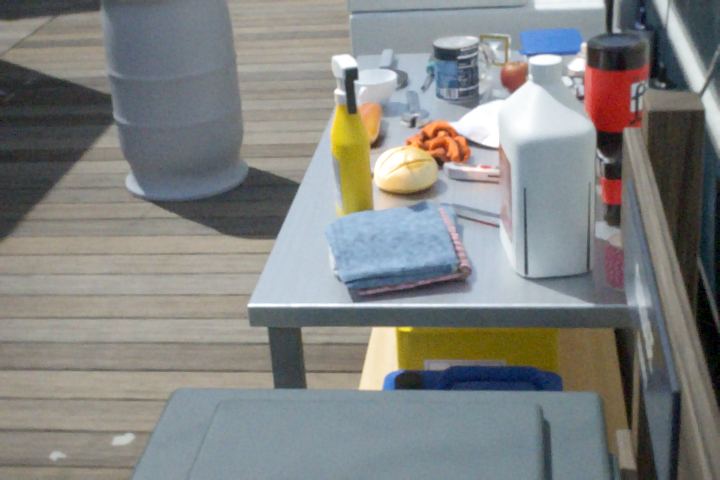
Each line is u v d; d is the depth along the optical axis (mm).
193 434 1365
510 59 2554
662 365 897
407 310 1557
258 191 4305
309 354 3200
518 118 1546
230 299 3531
